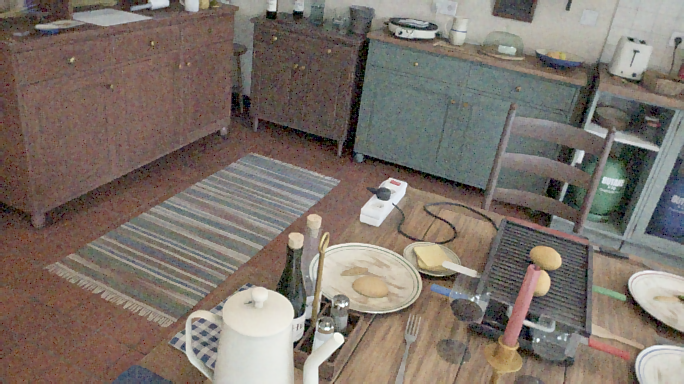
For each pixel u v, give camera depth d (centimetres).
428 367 98.7
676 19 290.8
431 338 105.8
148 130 296.4
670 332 117.0
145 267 232.3
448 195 335.6
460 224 148.7
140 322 203.1
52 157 241.1
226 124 368.1
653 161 273.1
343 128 354.7
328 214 295.1
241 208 287.7
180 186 301.4
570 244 126.6
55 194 248.6
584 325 99.7
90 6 282.3
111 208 271.7
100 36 245.9
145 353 189.8
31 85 220.0
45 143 235.3
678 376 103.3
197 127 338.8
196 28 307.9
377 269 123.0
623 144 298.0
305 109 361.4
